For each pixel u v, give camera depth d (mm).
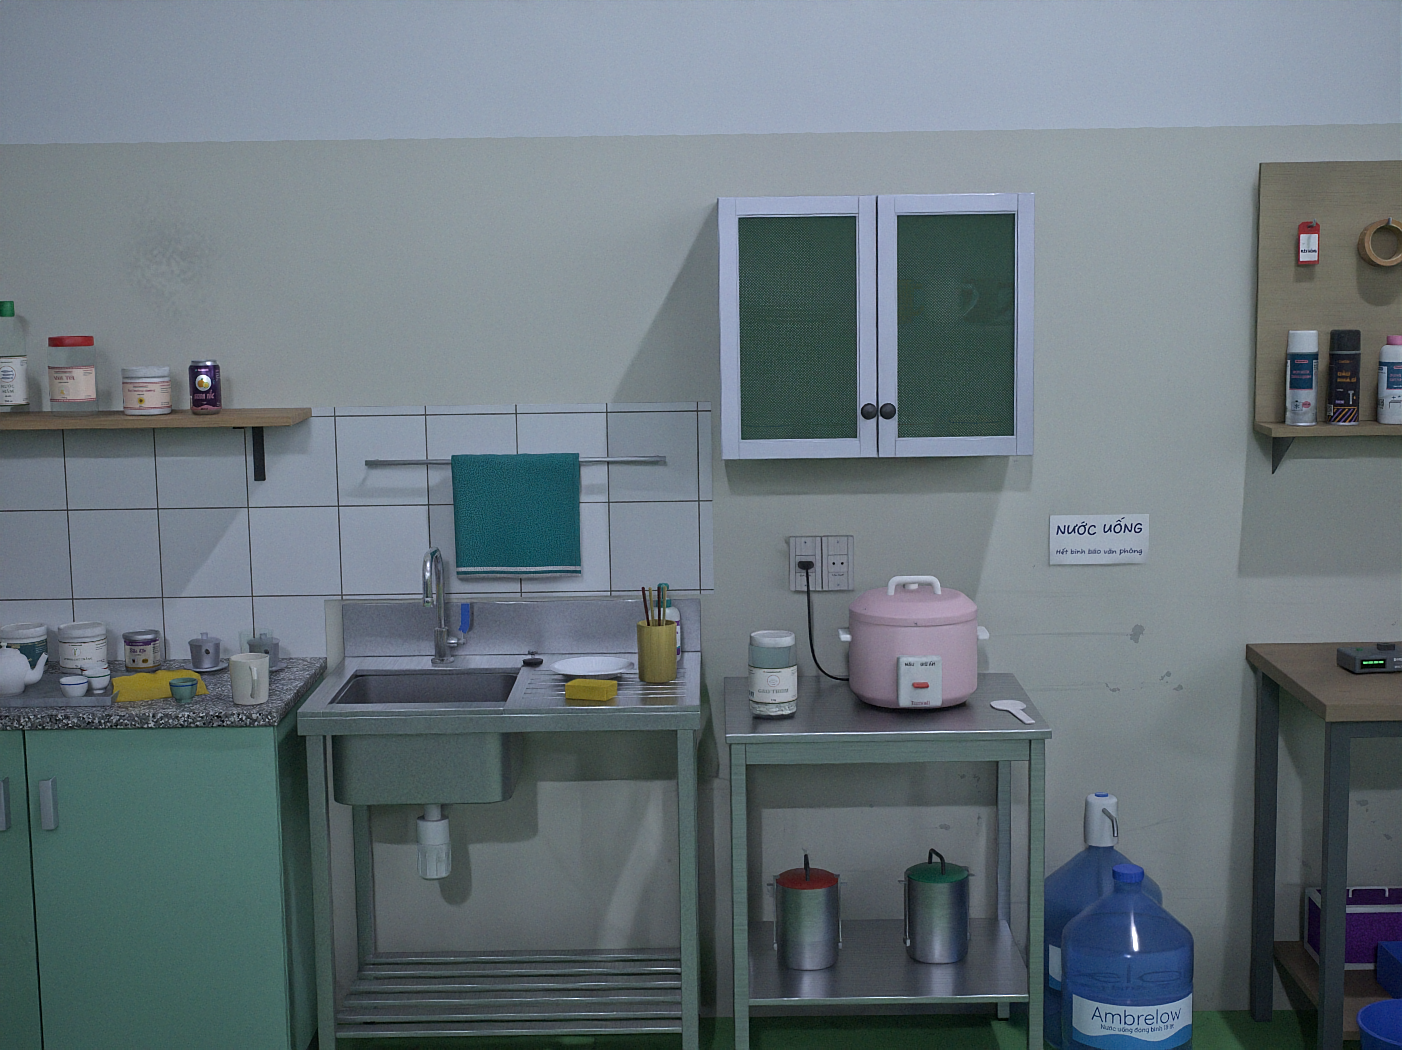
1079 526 4658
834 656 4704
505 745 4246
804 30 4513
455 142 4546
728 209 4271
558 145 4547
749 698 4313
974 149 4548
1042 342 4606
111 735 4183
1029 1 4505
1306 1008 4818
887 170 4555
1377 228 4525
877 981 4359
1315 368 4470
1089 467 4645
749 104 4535
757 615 4691
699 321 4600
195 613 4679
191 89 4531
